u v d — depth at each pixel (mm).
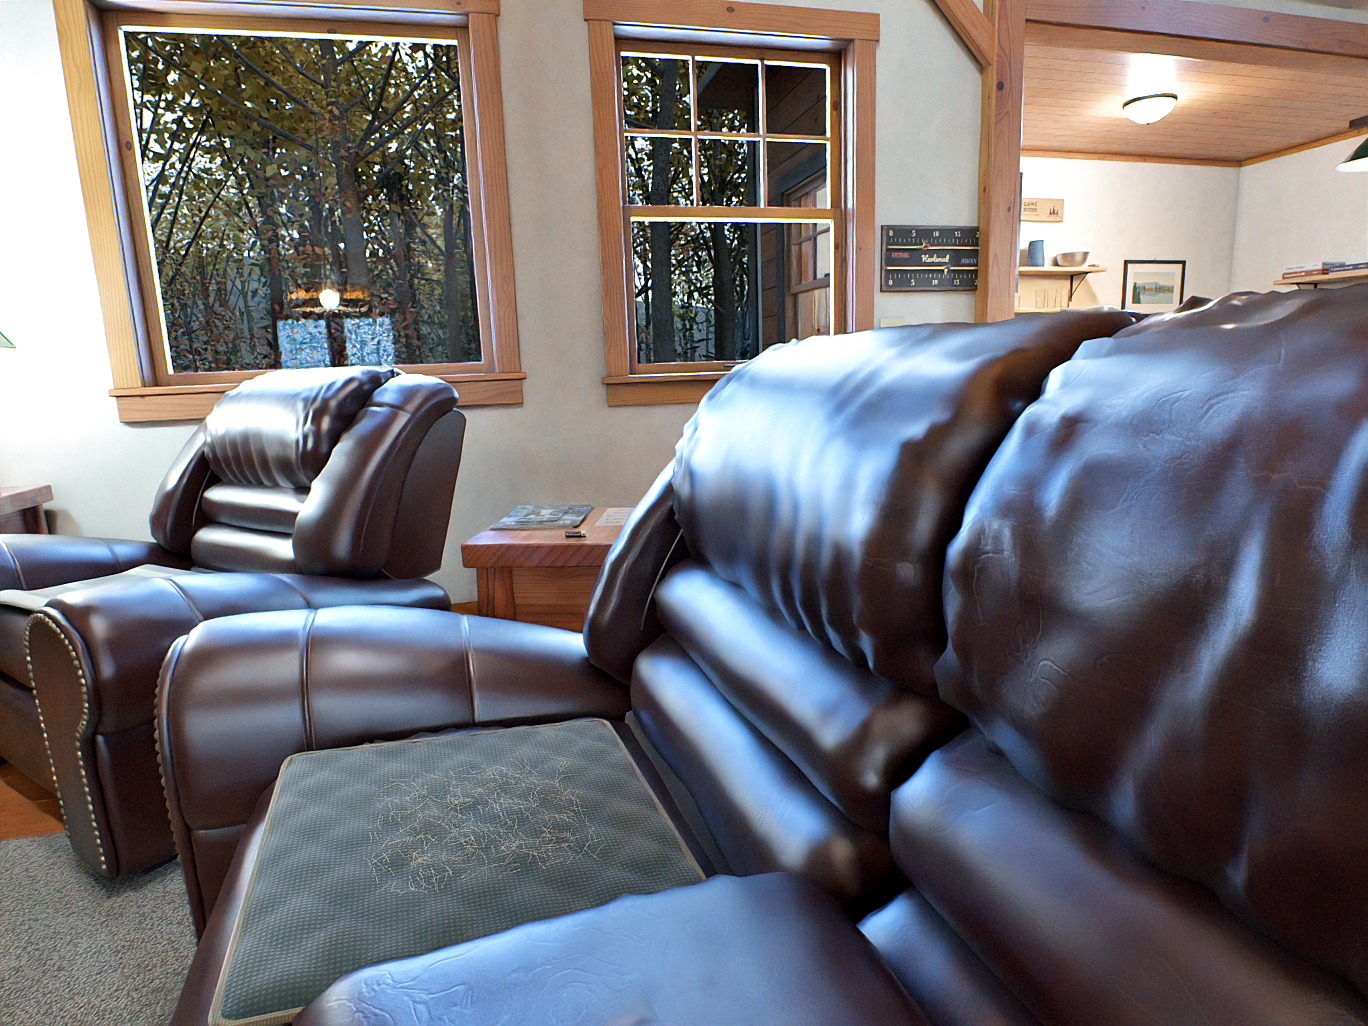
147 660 1379
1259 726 353
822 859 674
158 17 2512
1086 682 446
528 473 3002
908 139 3123
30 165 2430
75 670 1332
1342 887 325
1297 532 349
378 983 470
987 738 565
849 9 2969
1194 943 386
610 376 2991
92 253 2501
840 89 3125
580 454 3038
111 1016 1192
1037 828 489
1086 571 453
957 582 546
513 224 2821
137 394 2606
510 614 1787
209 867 1111
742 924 506
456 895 738
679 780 1020
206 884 1113
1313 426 364
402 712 1158
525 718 1222
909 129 3116
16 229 2452
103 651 1334
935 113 3130
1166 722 398
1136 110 4634
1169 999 376
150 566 2181
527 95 2751
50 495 2566
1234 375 419
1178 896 411
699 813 943
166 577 1531
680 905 526
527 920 707
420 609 1326
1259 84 4411
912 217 3189
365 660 1167
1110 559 438
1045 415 525
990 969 500
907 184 3158
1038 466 509
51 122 2422
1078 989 414
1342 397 360
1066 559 468
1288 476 362
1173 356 472
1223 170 6218
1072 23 3182
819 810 726
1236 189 6282
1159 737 402
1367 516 322
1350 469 340
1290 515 353
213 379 2754
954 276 3263
